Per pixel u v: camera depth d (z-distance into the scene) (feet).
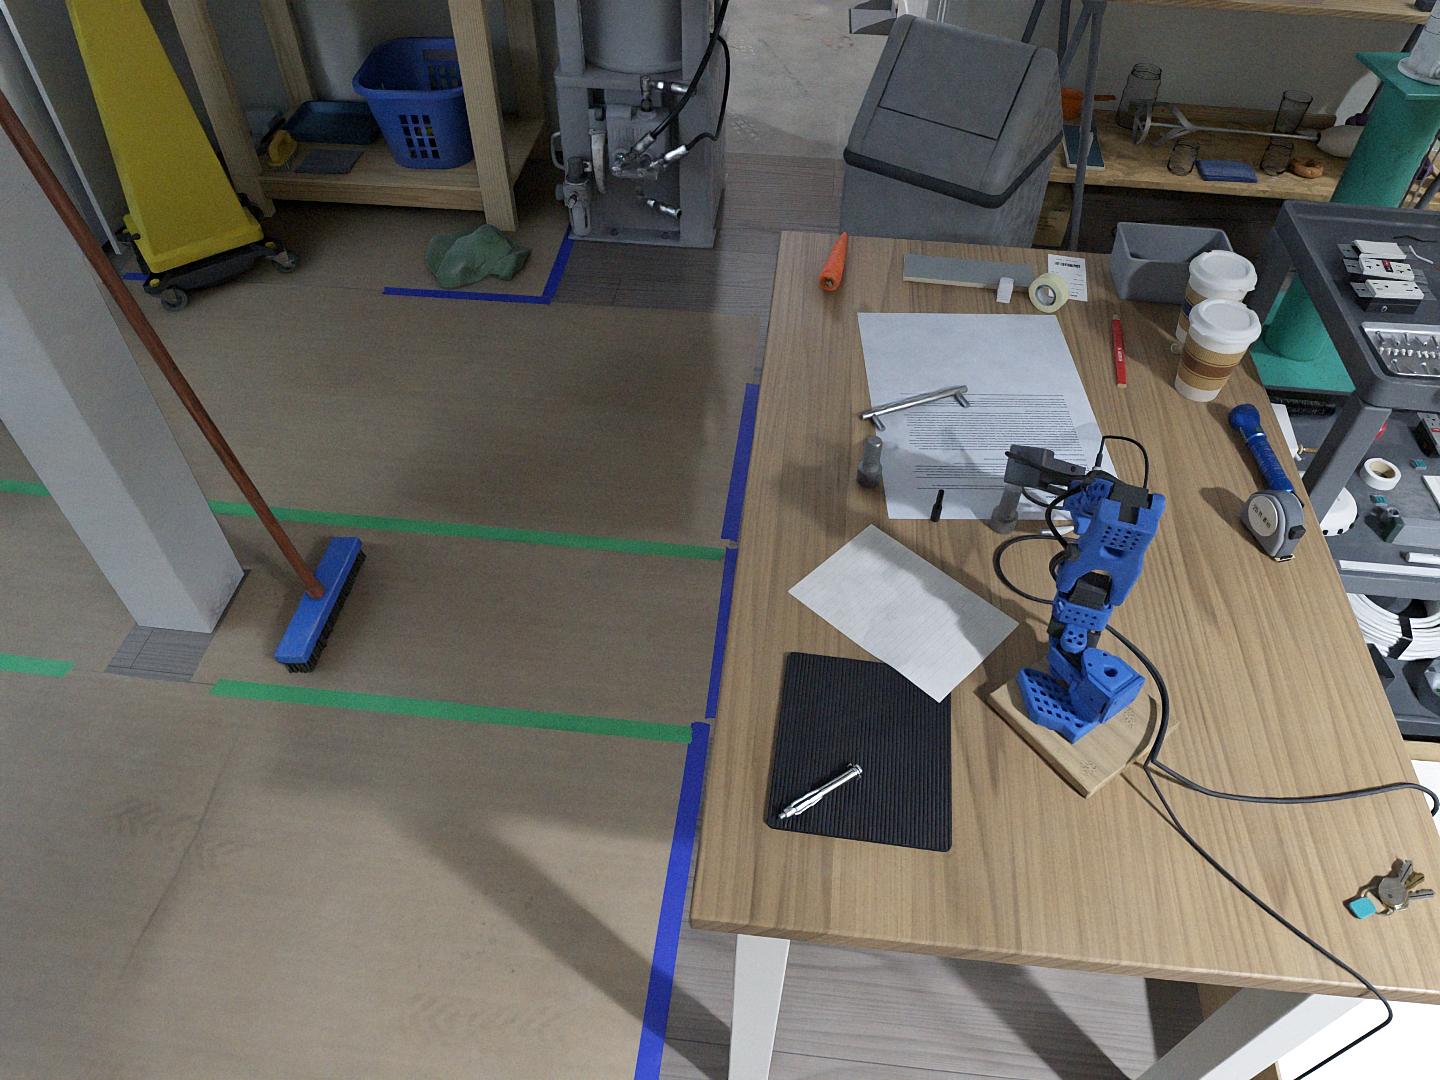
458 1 8.397
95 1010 4.981
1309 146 9.317
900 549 3.856
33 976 5.088
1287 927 2.869
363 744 6.046
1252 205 10.482
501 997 5.060
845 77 12.514
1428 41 6.777
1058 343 4.751
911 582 3.745
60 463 5.509
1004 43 6.399
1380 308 4.372
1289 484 4.002
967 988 5.107
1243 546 3.880
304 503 7.416
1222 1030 3.731
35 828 5.646
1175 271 4.833
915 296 5.004
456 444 7.861
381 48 9.896
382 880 5.471
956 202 6.668
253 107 11.040
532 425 8.018
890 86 6.701
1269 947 2.830
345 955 5.193
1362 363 4.075
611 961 5.188
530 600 6.812
